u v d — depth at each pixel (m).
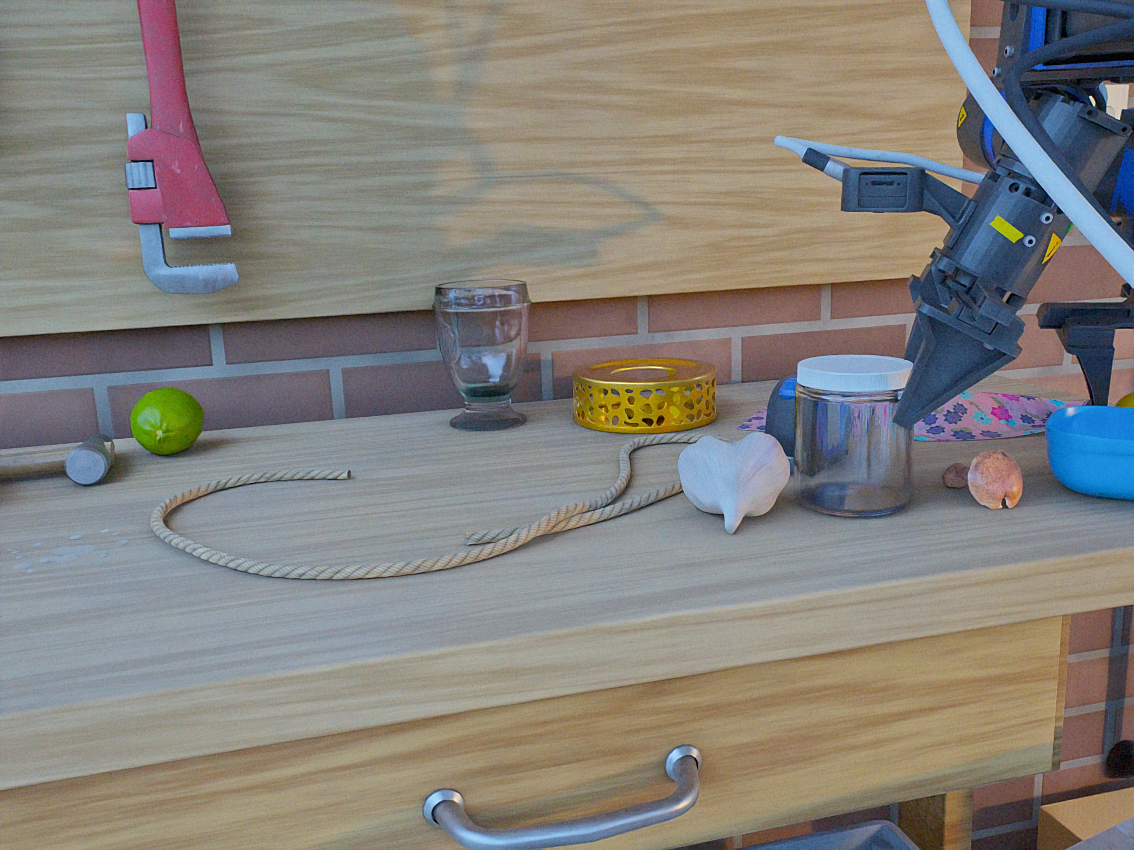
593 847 0.544
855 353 1.155
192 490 0.743
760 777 0.563
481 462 0.817
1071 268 1.206
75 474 0.782
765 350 1.125
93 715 0.450
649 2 0.993
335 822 0.503
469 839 0.485
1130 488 0.646
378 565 0.576
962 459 0.773
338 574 0.574
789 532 0.627
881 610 0.547
